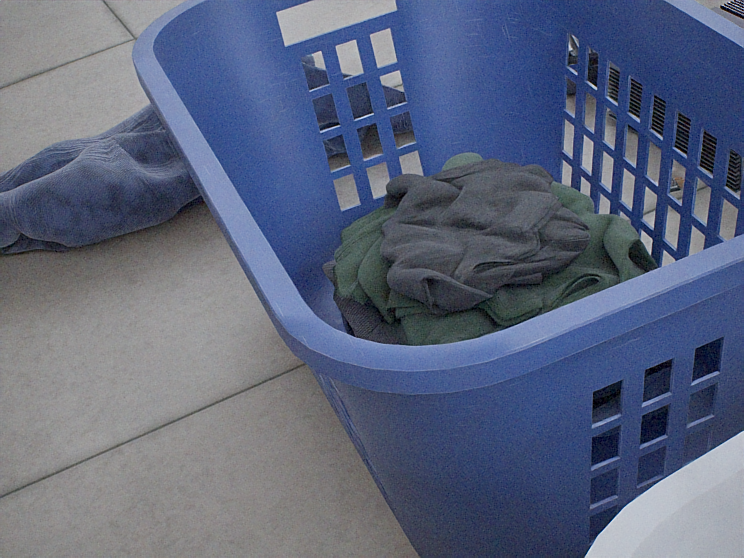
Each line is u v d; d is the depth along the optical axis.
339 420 0.988
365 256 0.959
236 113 1.081
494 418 0.665
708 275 0.629
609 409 0.883
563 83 1.073
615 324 0.622
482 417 0.663
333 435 0.975
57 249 1.255
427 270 0.868
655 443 0.744
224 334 1.106
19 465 1.009
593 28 1.000
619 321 0.621
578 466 0.725
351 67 1.494
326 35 1.090
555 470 0.718
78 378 1.090
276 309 0.666
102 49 1.675
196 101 1.039
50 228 1.214
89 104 1.540
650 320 0.630
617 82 1.244
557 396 0.671
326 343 0.635
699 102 0.879
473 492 0.720
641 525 0.502
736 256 0.634
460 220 0.925
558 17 1.052
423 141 1.164
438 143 1.171
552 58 1.081
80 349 1.125
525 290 0.875
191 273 1.193
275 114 1.103
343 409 0.816
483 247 0.882
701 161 1.172
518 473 0.707
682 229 0.943
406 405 0.663
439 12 1.117
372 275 0.938
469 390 0.645
